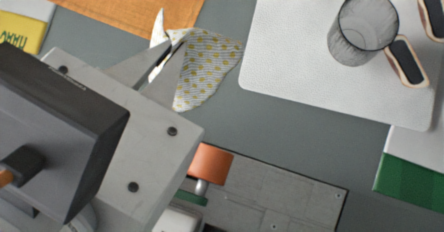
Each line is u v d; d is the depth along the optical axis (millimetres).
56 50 365
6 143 230
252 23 822
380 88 811
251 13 829
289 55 817
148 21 827
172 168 335
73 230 281
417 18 824
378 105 808
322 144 806
